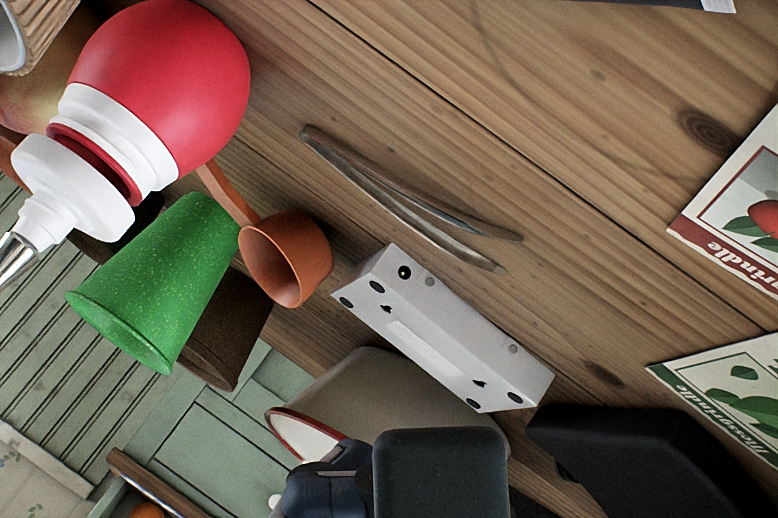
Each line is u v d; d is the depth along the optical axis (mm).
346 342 736
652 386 490
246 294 742
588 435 534
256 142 533
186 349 785
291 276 594
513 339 546
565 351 517
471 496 129
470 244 481
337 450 270
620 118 335
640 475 533
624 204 375
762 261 349
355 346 731
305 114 472
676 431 485
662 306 421
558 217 412
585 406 562
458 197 449
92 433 2380
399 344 595
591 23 306
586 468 575
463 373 569
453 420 649
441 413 648
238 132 536
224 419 1989
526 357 546
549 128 364
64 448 2357
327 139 472
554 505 763
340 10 382
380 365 672
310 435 762
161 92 416
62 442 2360
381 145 452
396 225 514
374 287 538
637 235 387
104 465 2364
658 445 484
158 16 426
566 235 420
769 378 412
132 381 2435
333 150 469
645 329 446
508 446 688
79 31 489
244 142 543
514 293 496
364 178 483
